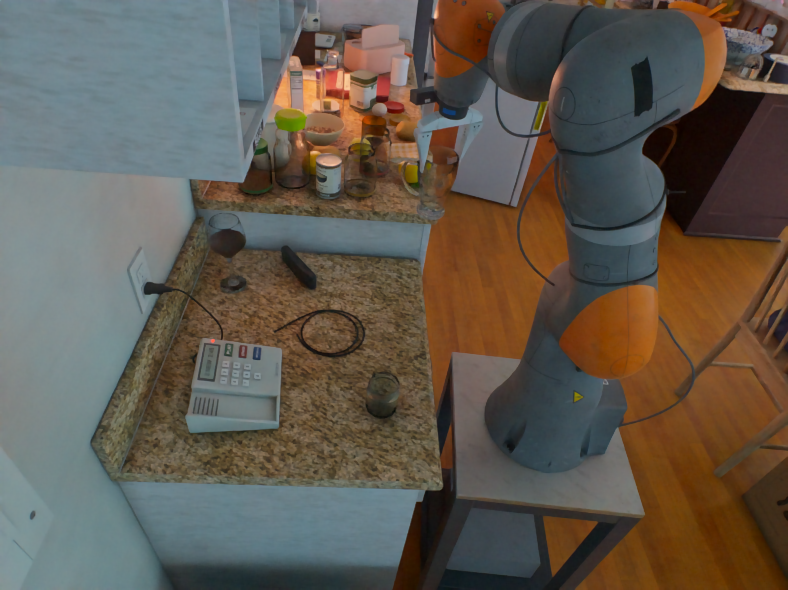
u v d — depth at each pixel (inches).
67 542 31.71
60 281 29.35
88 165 20.86
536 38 28.05
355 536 45.36
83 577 33.98
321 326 48.85
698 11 123.05
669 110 23.53
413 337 48.88
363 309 51.10
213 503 40.73
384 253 57.94
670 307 102.51
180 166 20.96
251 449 38.71
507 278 104.65
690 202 122.21
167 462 37.34
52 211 28.19
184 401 41.30
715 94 115.66
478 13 33.68
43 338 28.02
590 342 32.28
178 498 40.07
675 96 23.02
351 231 55.83
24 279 26.11
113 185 35.07
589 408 39.13
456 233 114.96
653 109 23.11
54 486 29.92
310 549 47.10
